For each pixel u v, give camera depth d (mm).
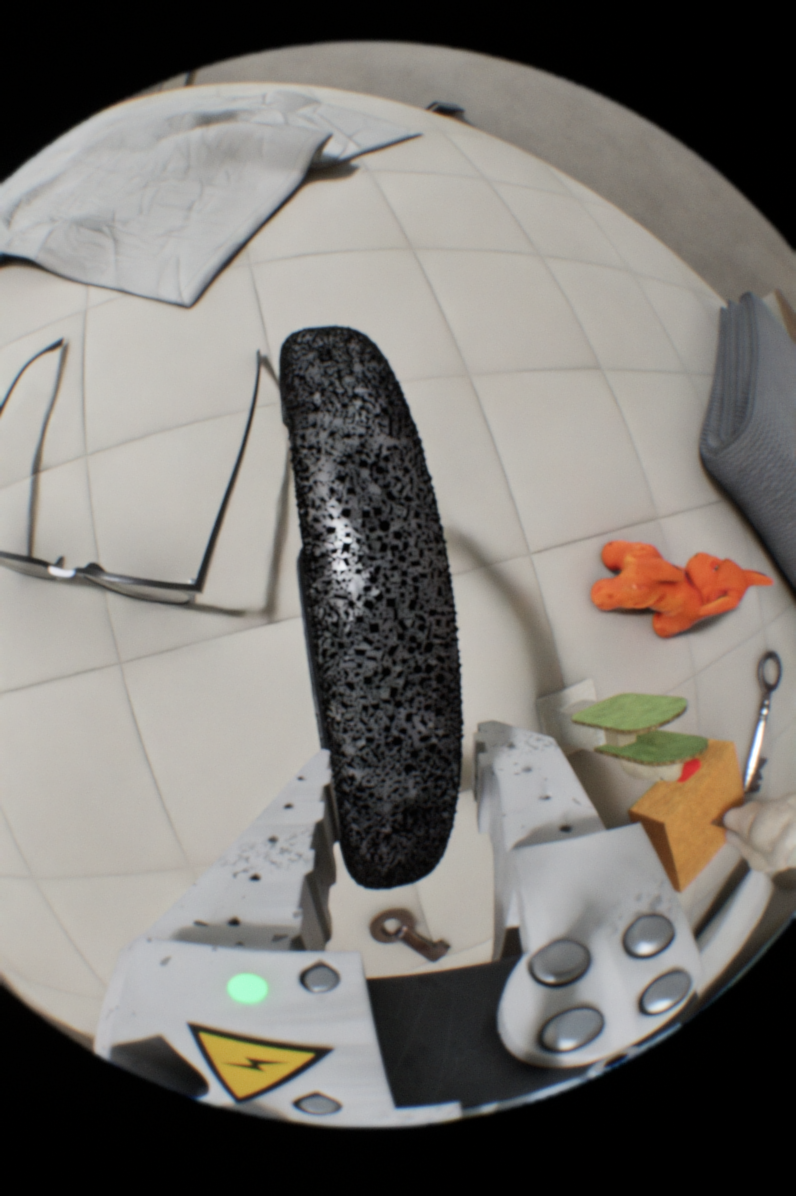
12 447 229
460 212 309
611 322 320
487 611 268
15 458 229
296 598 250
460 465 276
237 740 236
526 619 272
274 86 317
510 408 288
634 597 254
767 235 527
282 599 249
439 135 331
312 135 245
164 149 243
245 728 238
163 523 242
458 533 270
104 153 254
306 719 244
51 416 236
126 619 233
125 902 210
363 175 300
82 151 241
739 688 303
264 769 237
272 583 249
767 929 184
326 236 283
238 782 234
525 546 277
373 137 307
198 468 249
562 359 302
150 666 233
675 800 243
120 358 247
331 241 283
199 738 233
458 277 296
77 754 218
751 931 188
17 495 227
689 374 333
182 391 252
